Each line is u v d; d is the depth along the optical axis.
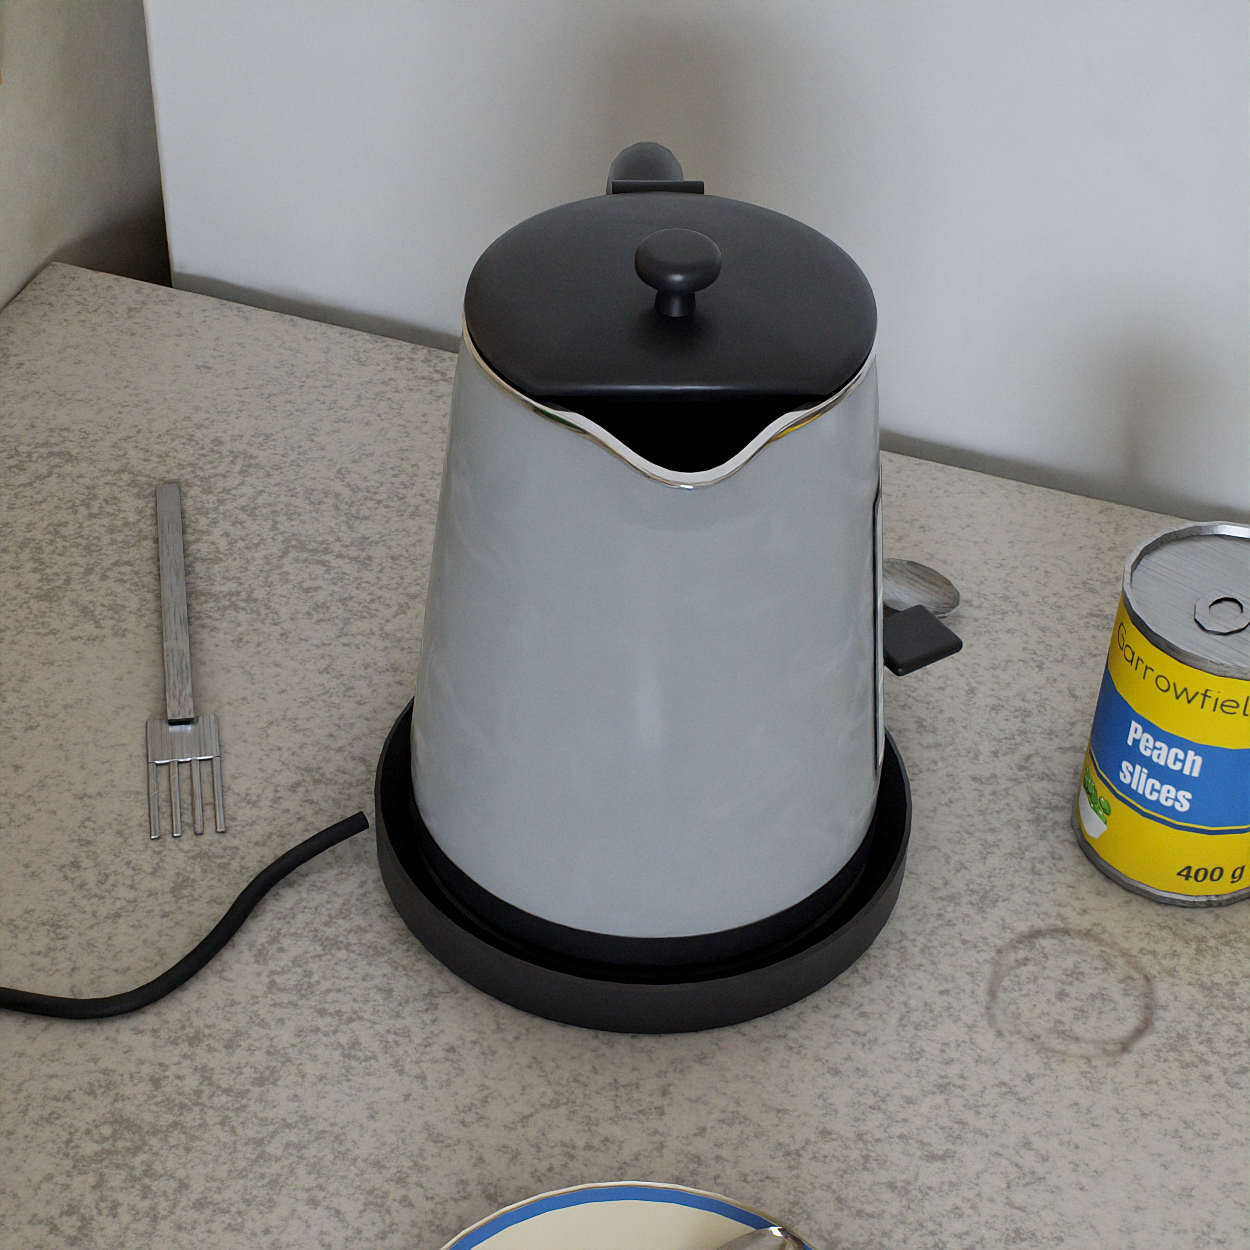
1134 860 0.821
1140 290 0.956
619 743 0.718
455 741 0.757
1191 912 0.824
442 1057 0.767
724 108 0.967
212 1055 0.764
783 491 0.680
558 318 0.683
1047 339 0.983
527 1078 0.761
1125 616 0.784
